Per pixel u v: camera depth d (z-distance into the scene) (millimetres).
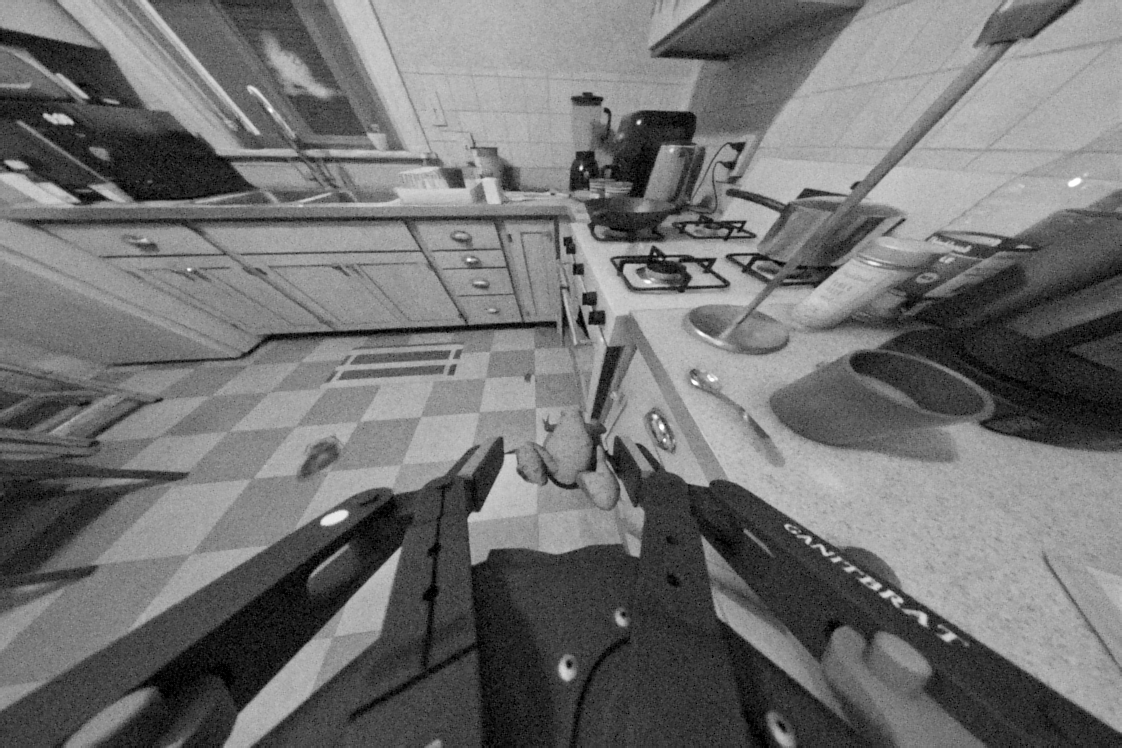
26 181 810
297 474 970
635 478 86
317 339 1619
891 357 187
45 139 746
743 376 270
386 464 1005
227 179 1078
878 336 331
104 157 804
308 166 1101
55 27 747
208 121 999
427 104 1017
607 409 810
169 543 801
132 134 834
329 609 50
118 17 789
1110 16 287
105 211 851
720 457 200
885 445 210
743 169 804
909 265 250
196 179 979
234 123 1001
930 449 208
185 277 1123
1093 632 130
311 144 1130
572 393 1303
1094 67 298
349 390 1297
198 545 798
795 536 54
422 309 1444
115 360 1343
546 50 930
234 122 999
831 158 570
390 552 66
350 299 1327
